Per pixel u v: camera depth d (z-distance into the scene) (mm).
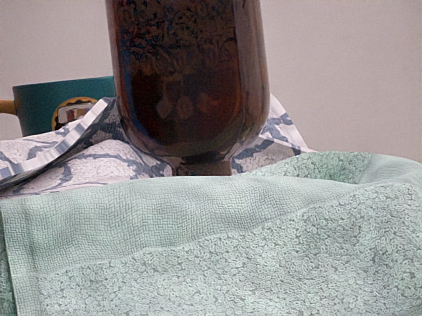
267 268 279
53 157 370
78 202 279
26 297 266
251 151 450
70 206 277
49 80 824
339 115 911
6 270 272
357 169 327
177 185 289
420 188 293
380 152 928
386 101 926
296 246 282
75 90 566
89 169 381
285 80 892
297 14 891
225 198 287
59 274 272
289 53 891
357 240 279
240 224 286
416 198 282
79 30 829
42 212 275
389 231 275
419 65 934
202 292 274
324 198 287
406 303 260
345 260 277
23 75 817
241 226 285
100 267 276
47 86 567
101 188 285
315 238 282
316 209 285
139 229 282
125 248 280
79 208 278
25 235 272
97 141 422
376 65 920
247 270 279
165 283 276
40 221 274
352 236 280
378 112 924
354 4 908
